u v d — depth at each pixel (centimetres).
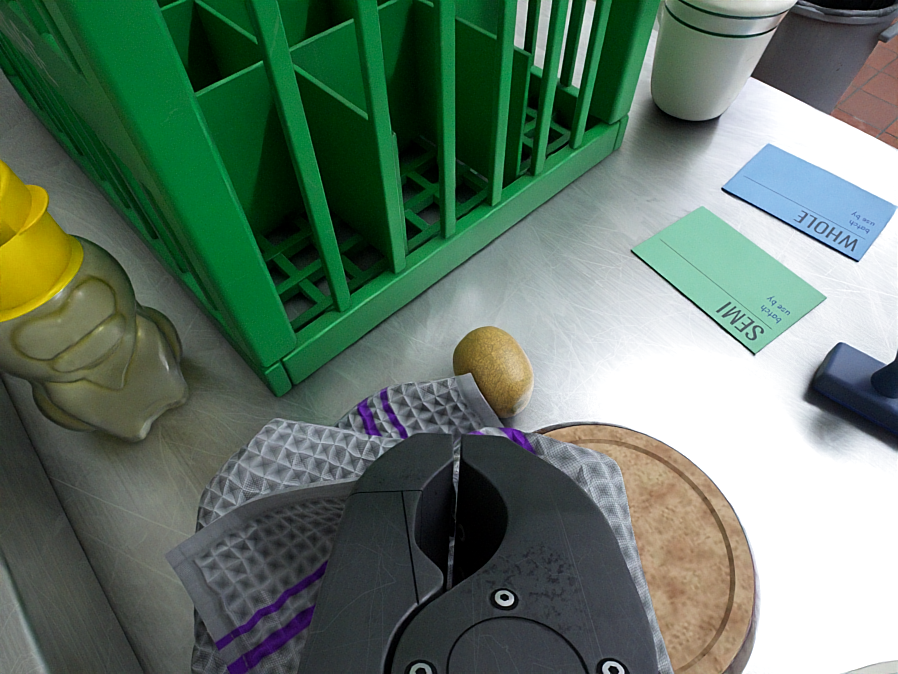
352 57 35.8
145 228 36.1
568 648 9.8
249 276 25.7
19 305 23.0
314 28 44.0
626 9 35.4
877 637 25.8
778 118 47.1
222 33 36.3
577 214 41.4
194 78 39.9
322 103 31.7
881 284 37.2
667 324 35.9
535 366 34.4
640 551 22.4
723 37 39.5
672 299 36.9
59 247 23.7
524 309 36.8
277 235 40.9
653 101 48.7
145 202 30.3
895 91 181.0
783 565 27.7
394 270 34.4
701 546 22.4
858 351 32.2
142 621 27.0
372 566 11.5
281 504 25.2
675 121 47.1
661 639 19.6
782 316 35.8
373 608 10.5
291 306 37.4
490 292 37.6
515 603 10.7
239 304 26.4
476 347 29.9
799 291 36.9
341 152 33.6
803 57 130.8
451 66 26.8
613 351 34.9
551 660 9.6
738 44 39.9
